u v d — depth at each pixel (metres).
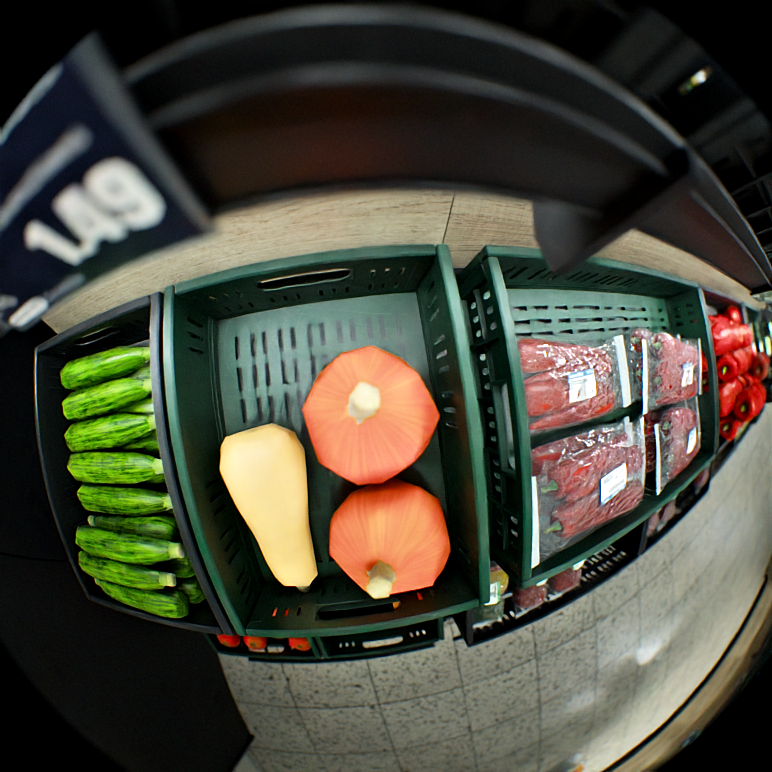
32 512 0.184
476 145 0.065
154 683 0.254
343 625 0.236
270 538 0.260
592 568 0.585
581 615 0.705
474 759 0.389
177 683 0.327
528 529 0.260
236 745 0.298
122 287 0.250
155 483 0.280
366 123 0.054
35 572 0.130
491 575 0.499
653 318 0.450
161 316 0.227
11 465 0.159
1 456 0.136
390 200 0.262
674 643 0.514
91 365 0.229
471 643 0.461
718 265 0.121
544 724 0.455
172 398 0.221
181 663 0.398
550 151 0.063
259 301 0.304
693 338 0.382
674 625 0.576
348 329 0.352
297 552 0.273
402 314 0.362
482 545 0.253
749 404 0.266
